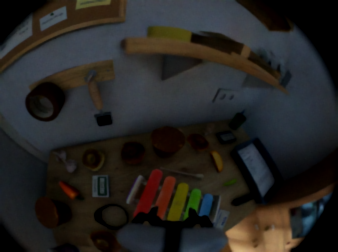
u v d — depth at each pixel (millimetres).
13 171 166
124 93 304
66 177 306
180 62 179
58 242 111
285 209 188
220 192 325
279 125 491
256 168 382
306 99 209
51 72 155
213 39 123
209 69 296
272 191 268
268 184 319
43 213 128
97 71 204
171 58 204
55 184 275
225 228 224
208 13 112
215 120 610
